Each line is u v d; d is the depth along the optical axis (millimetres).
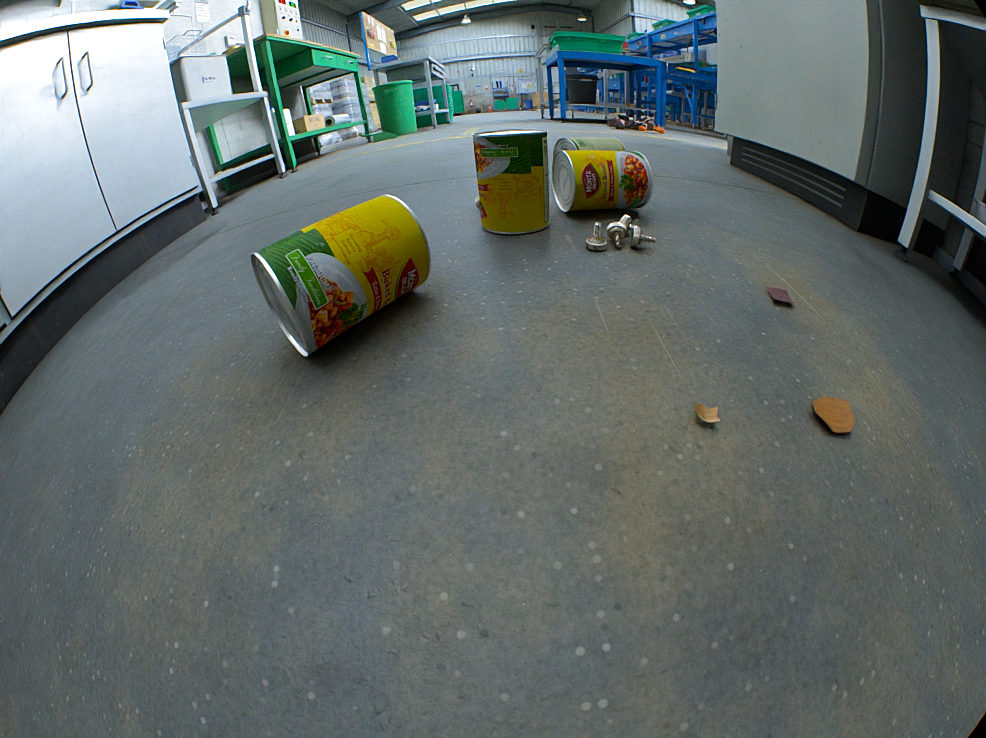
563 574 104
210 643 79
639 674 72
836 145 331
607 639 84
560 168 355
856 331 174
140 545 108
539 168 291
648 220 350
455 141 1294
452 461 145
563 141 460
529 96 14400
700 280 241
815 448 116
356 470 145
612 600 94
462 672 81
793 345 173
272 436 164
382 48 2630
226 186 1590
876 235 375
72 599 68
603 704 67
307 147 2529
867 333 170
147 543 109
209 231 730
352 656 85
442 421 163
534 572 106
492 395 172
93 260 522
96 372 254
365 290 198
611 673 74
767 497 107
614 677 73
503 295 243
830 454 111
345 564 112
